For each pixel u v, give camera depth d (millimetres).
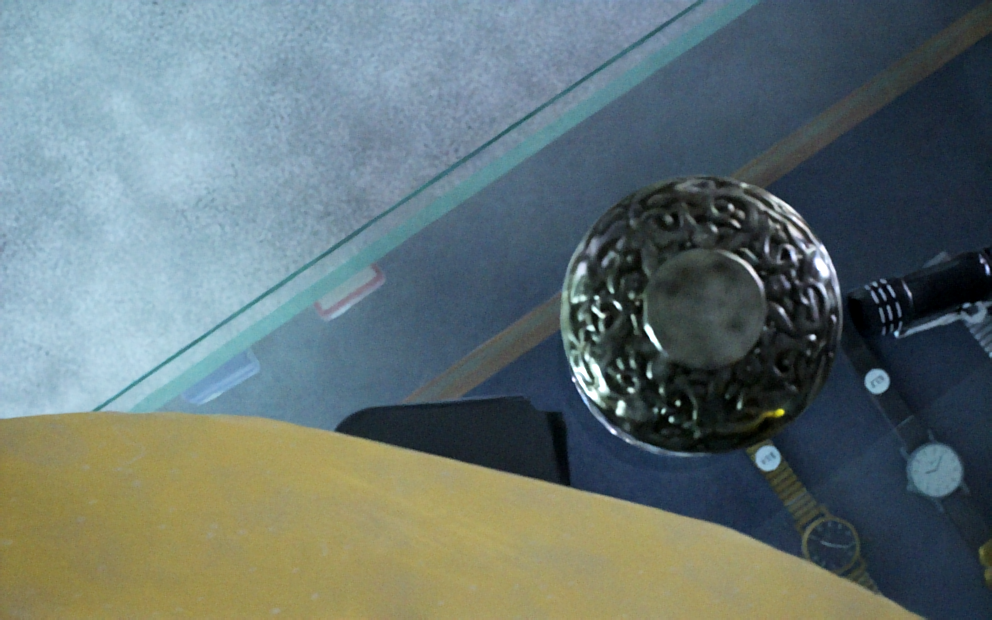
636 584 99
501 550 99
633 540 104
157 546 90
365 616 90
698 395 509
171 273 1539
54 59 1574
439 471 105
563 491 108
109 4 1579
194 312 1533
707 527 109
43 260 1546
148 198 1550
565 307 522
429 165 1545
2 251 1549
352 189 1544
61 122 1565
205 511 93
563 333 523
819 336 514
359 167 1547
